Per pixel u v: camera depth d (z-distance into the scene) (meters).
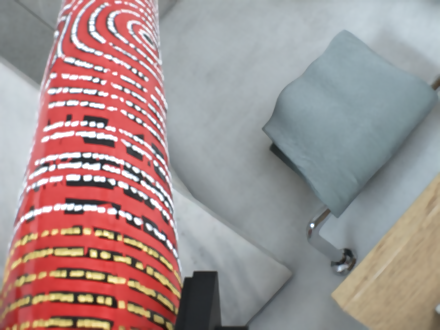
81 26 0.273
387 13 0.885
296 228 0.777
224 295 0.705
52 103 0.229
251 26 1.138
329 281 0.693
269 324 0.718
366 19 0.912
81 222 0.169
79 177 0.185
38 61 1.369
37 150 0.208
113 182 0.185
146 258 0.167
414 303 0.427
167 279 0.168
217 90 1.094
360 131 0.664
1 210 0.570
